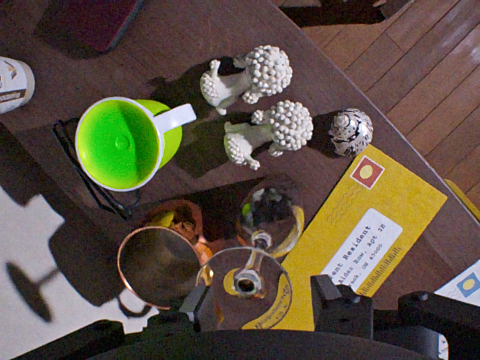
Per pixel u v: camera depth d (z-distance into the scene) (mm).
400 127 1188
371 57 1158
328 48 1173
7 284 403
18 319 383
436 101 1152
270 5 422
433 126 1170
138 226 404
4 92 420
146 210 497
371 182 443
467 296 452
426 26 1110
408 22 1117
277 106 414
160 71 457
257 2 424
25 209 503
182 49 448
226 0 428
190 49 446
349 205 453
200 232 407
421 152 1192
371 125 419
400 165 434
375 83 1173
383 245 456
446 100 1146
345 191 450
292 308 492
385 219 450
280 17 423
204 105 458
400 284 465
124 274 410
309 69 431
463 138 1160
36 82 486
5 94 424
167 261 495
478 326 87
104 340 112
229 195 476
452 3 1080
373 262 463
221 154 467
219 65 445
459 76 1124
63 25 436
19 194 513
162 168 482
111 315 488
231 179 471
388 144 434
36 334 387
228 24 434
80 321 445
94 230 580
